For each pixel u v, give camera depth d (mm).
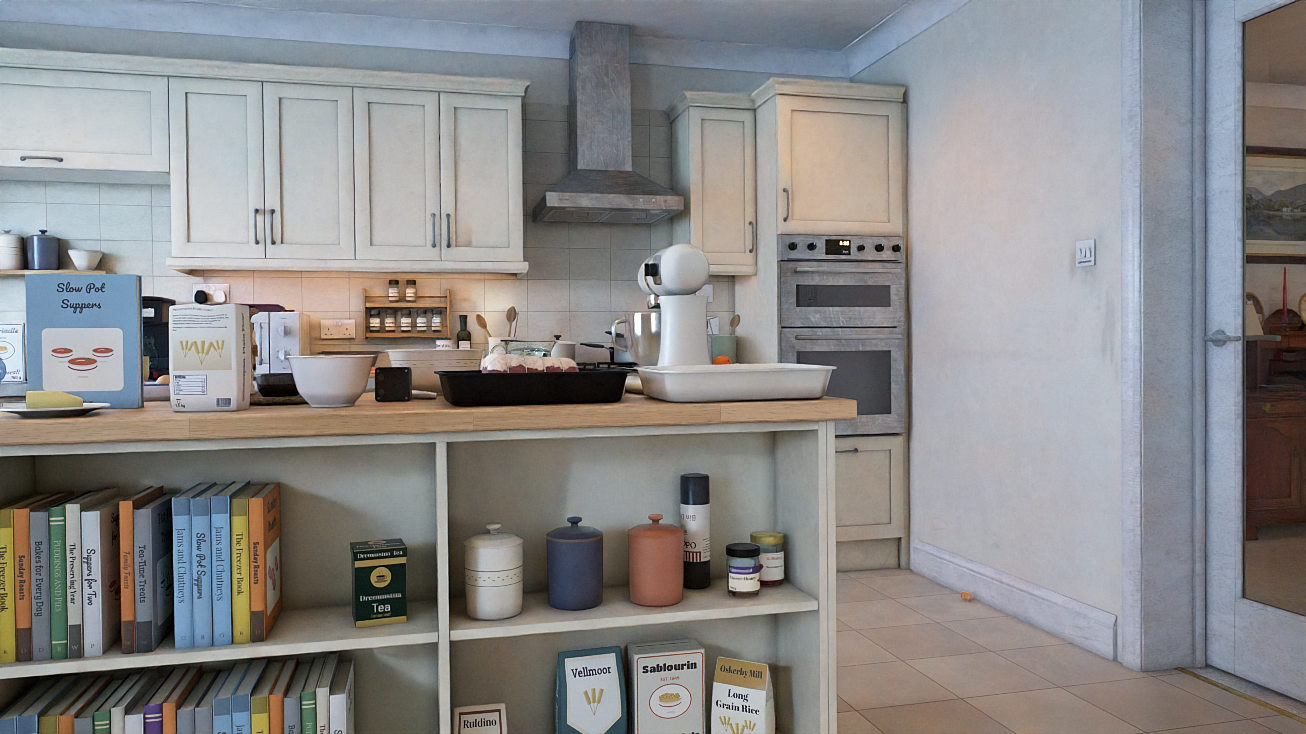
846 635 3180
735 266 4168
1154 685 2684
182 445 1505
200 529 1536
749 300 4296
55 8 3756
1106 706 2531
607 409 1657
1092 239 2972
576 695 1820
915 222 4048
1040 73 3220
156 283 3873
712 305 4473
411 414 1573
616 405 1666
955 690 2660
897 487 4092
